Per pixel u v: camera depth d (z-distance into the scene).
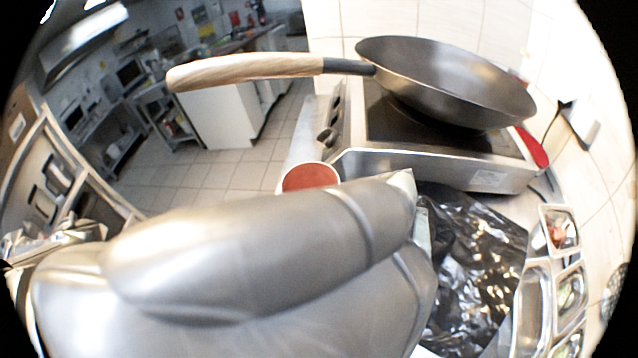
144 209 1.563
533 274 0.157
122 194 1.777
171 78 0.147
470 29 0.297
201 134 1.733
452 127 0.268
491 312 0.160
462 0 0.237
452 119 0.204
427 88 0.175
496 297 0.164
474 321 0.172
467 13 0.262
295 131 0.460
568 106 0.140
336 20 0.382
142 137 2.574
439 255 0.241
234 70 0.167
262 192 1.490
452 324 0.186
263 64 0.174
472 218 0.266
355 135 0.277
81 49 0.835
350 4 0.339
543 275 0.140
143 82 2.124
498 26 0.244
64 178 0.382
